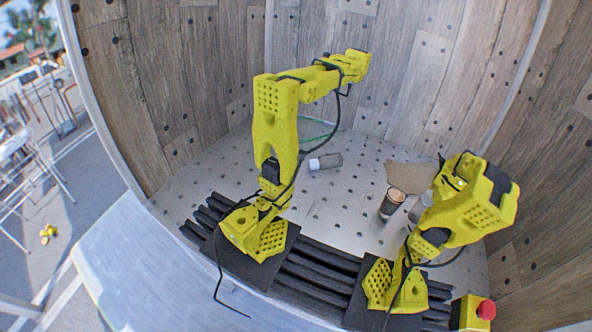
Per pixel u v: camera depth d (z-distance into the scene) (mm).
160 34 269
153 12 228
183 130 438
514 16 208
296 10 498
